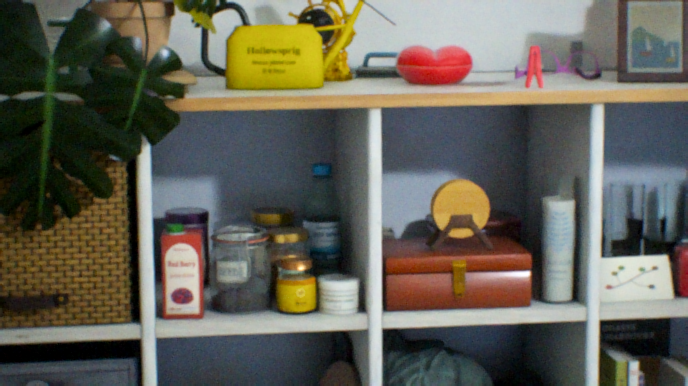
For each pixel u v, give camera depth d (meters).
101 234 2.338
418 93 2.345
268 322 2.388
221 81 2.577
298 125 2.740
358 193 2.478
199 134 2.717
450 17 2.767
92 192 2.279
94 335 2.353
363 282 2.450
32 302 2.310
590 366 2.468
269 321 2.388
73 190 2.321
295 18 2.594
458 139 2.784
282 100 2.316
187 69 2.716
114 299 2.359
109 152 2.259
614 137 2.825
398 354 2.547
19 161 2.232
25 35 2.196
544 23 2.793
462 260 2.432
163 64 2.243
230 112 2.719
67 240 2.332
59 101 2.221
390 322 2.416
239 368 2.796
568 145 2.535
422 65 2.449
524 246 2.834
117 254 2.346
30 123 2.219
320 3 2.569
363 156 2.411
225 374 2.794
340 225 2.584
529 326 2.825
